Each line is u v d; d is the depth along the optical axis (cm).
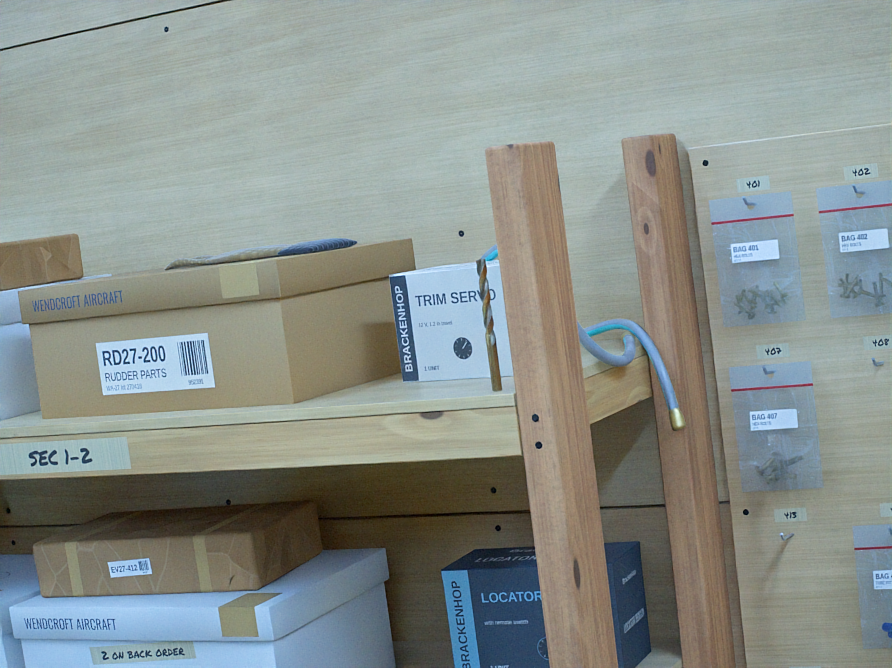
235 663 197.9
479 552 218.0
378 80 227.2
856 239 198.5
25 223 255.3
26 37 251.5
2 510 263.8
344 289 199.7
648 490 217.5
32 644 209.9
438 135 224.4
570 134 216.6
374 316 204.8
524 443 172.9
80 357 202.3
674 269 205.4
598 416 191.4
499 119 220.5
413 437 178.3
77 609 205.6
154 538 207.3
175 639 200.3
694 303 210.6
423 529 232.0
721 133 208.2
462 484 228.7
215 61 237.7
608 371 195.0
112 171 247.2
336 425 182.1
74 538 212.9
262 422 186.3
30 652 210.2
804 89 203.1
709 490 210.1
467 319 191.4
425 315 194.4
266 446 186.1
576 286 218.6
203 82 238.9
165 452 192.0
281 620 196.7
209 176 240.2
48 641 208.8
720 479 213.3
